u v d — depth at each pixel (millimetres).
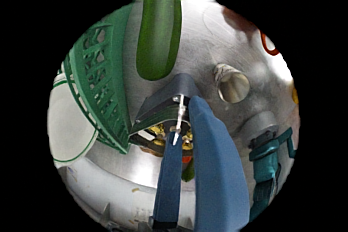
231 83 97
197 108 56
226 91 98
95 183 249
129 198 289
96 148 339
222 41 62
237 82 86
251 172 217
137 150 421
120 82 129
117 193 280
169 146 87
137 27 55
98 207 139
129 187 330
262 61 51
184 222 247
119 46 71
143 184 331
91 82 98
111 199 237
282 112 95
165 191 51
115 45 62
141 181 337
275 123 95
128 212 223
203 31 58
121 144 214
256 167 116
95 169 302
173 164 73
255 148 134
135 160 389
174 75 124
